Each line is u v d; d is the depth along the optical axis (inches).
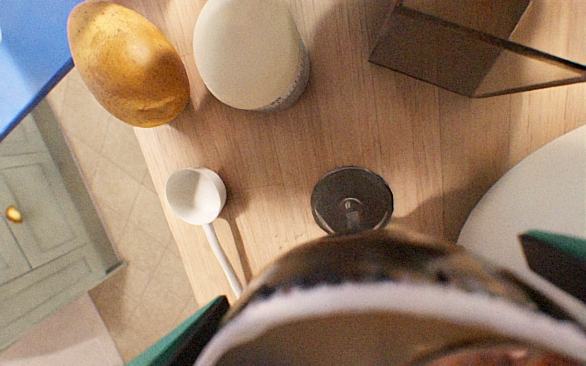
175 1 6.62
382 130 6.39
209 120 7.45
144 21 5.53
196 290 9.82
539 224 3.95
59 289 47.53
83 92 49.82
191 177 7.89
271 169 7.46
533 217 4.10
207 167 7.97
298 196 7.53
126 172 53.59
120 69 5.00
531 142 5.72
